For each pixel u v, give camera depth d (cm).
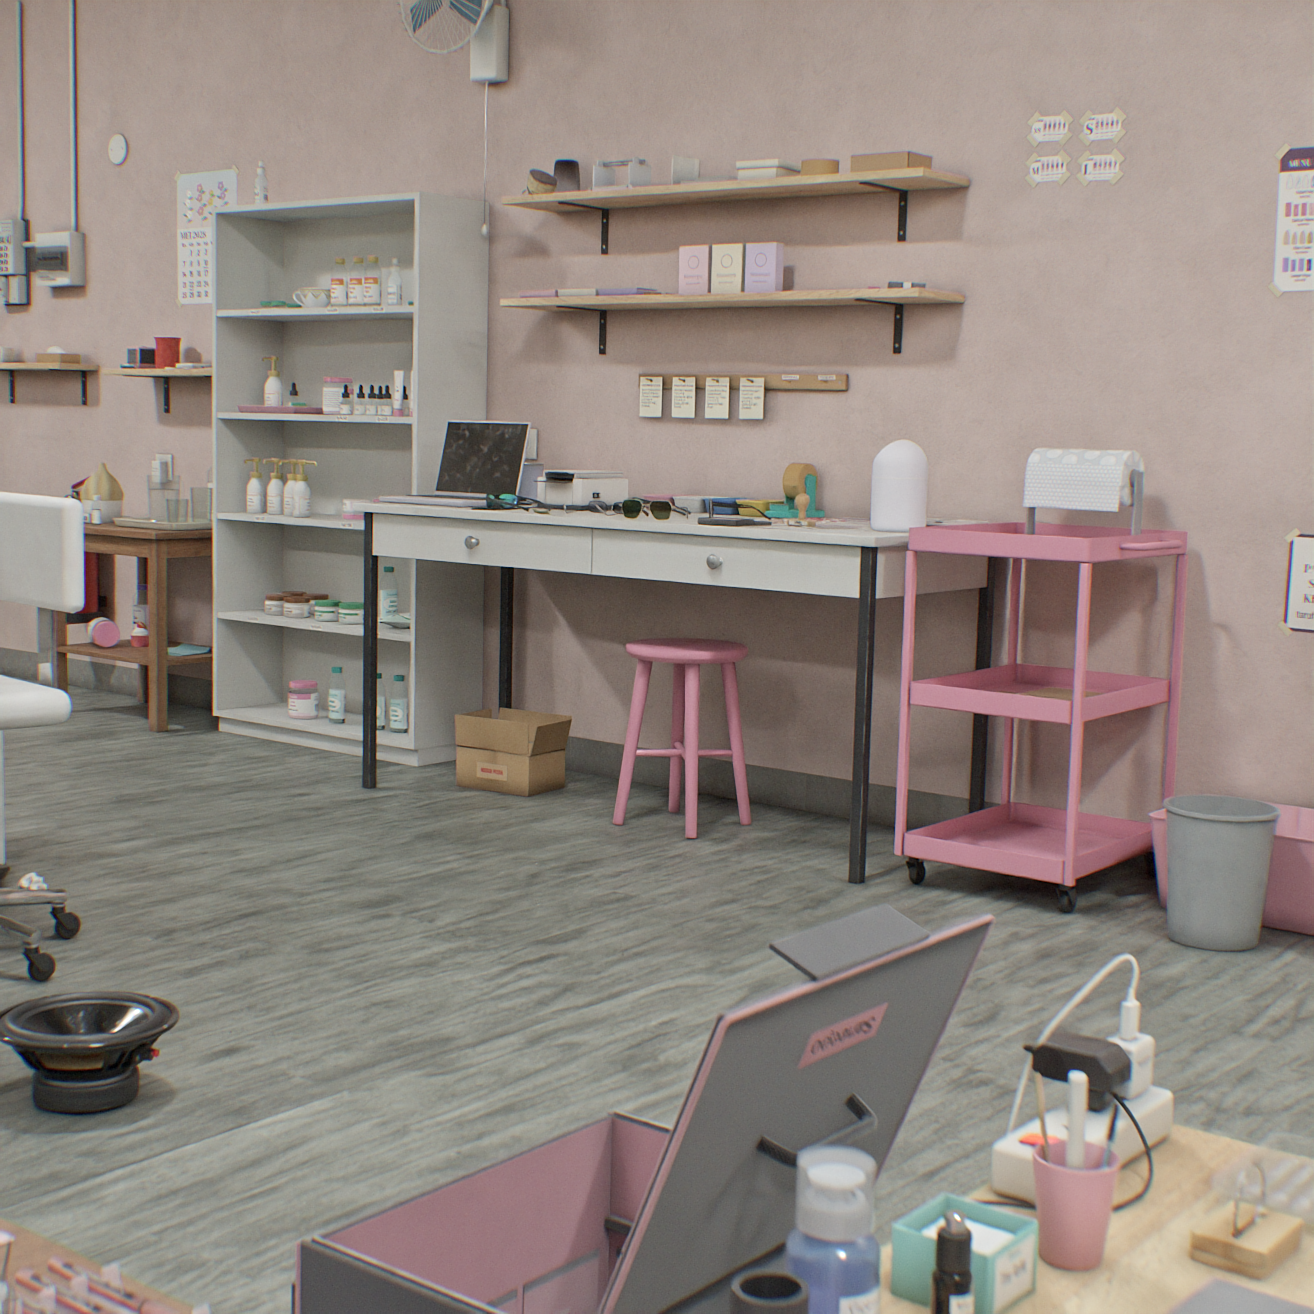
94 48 653.7
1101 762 445.6
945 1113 279.8
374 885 407.3
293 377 603.5
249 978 337.9
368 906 389.7
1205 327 422.2
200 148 624.0
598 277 526.3
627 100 515.3
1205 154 419.1
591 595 536.8
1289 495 413.6
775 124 487.0
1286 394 412.3
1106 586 441.4
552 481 487.1
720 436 505.2
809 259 483.9
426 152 562.3
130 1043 266.2
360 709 596.5
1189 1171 141.3
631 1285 153.2
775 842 459.4
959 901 406.3
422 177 564.1
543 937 369.6
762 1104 155.7
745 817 477.8
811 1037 156.5
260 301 596.1
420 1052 300.8
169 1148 259.0
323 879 411.4
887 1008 166.3
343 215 576.6
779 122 486.2
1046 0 439.1
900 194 465.9
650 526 444.2
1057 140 440.0
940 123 458.2
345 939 364.7
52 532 337.1
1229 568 423.1
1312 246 406.3
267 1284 219.3
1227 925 371.1
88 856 427.1
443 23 531.0
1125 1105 141.6
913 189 462.1
